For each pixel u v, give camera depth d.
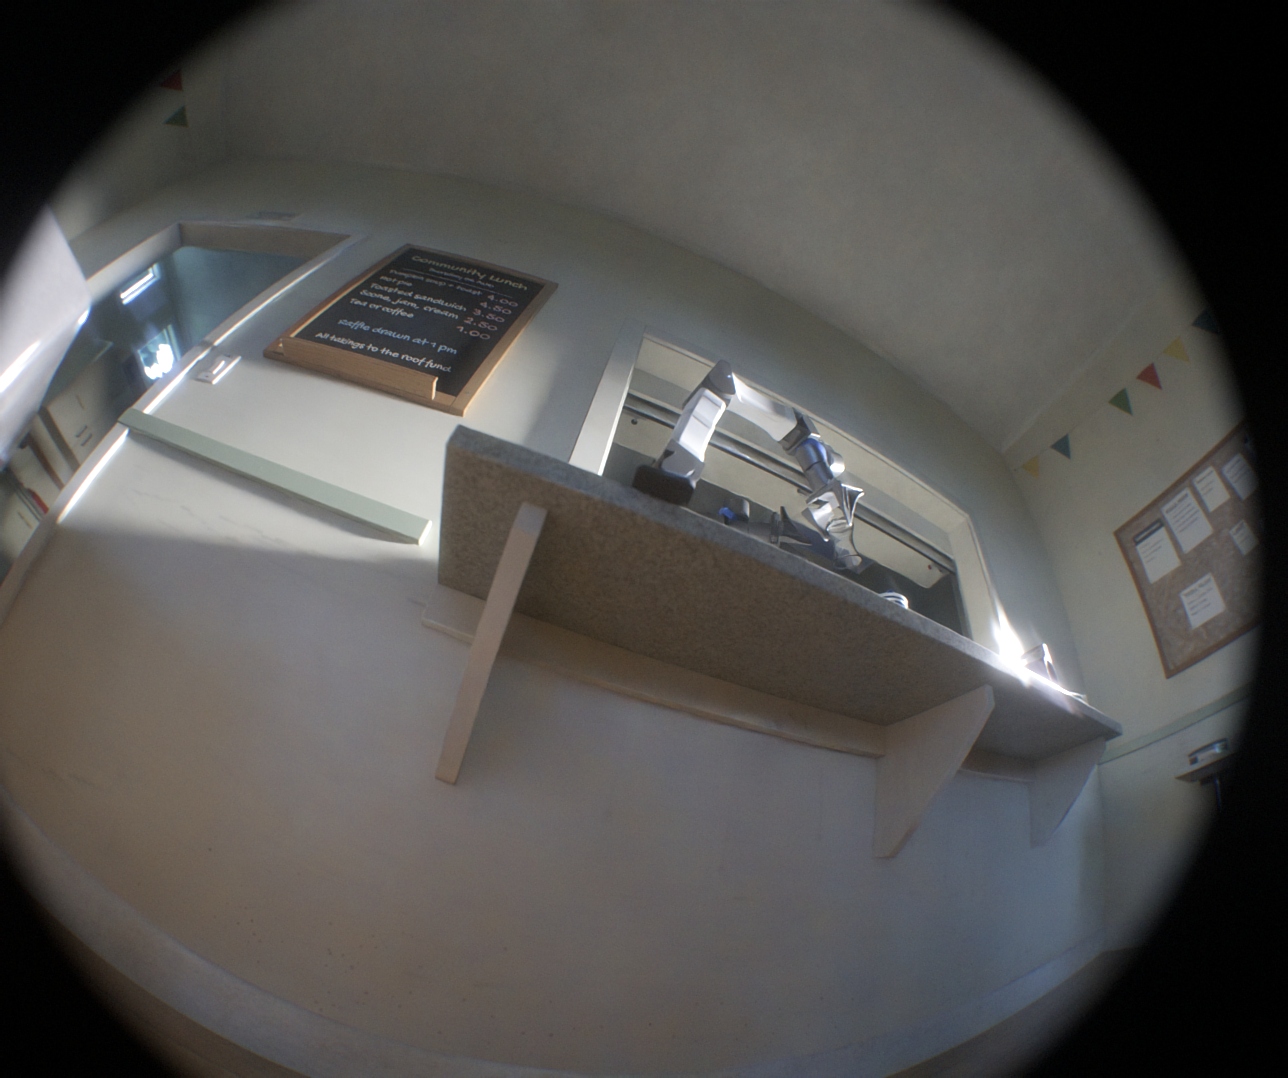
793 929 0.647
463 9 1.078
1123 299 1.252
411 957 0.480
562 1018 0.485
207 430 0.778
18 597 0.432
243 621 0.641
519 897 0.579
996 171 1.174
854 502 0.837
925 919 0.703
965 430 2.318
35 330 0.146
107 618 0.527
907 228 1.668
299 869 0.492
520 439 1.027
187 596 0.617
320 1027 0.356
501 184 1.973
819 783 0.820
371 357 1.009
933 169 1.341
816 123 1.385
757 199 1.825
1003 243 1.469
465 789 0.642
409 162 1.874
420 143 1.773
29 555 0.466
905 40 0.831
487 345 1.151
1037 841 0.870
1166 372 1.086
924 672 0.683
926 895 0.737
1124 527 1.403
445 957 0.496
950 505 1.627
